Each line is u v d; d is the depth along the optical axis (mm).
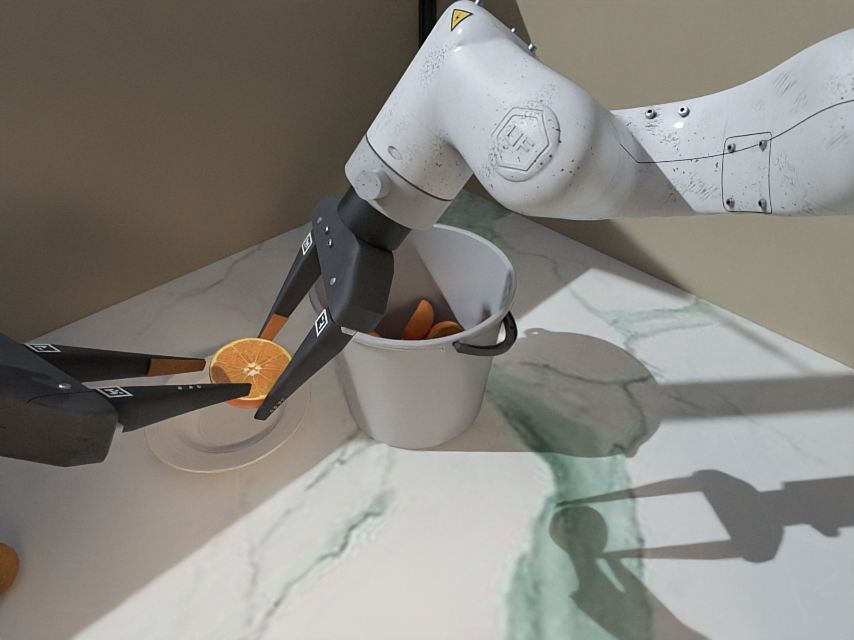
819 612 636
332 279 384
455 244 832
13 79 794
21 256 910
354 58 1186
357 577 664
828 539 705
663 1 899
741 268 1008
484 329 652
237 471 777
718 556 687
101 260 1006
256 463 788
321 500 743
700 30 879
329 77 1164
